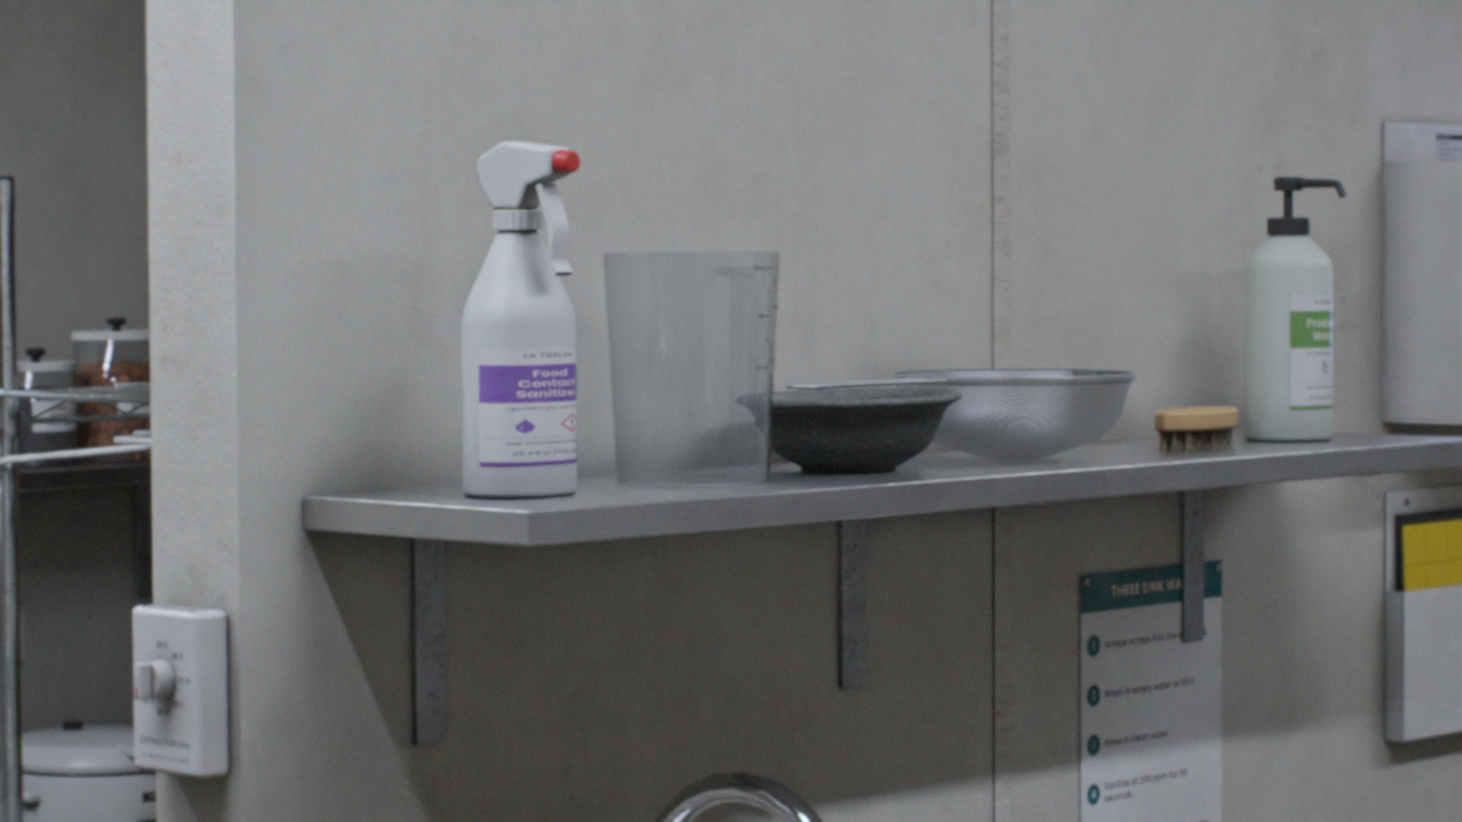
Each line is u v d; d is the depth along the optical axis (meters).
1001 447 3.072
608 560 2.969
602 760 2.970
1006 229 3.314
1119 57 3.429
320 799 2.759
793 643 3.129
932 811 3.264
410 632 2.819
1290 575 3.646
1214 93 3.536
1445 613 3.803
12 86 5.331
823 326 3.146
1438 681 3.797
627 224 2.975
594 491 2.770
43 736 5.175
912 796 3.244
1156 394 3.482
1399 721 3.757
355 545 2.777
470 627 2.863
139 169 5.498
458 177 2.843
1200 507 3.528
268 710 2.721
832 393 3.074
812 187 3.132
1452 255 3.690
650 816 3.010
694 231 3.030
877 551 3.203
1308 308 3.378
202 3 2.705
